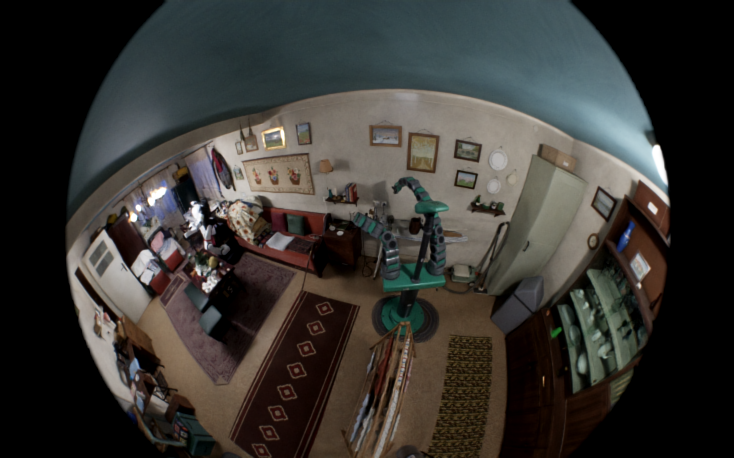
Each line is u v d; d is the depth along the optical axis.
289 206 2.756
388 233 1.278
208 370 1.079
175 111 0.349
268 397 1.073
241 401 0.929
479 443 0.520
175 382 0.652
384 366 0.922
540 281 1.197
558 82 0.190
